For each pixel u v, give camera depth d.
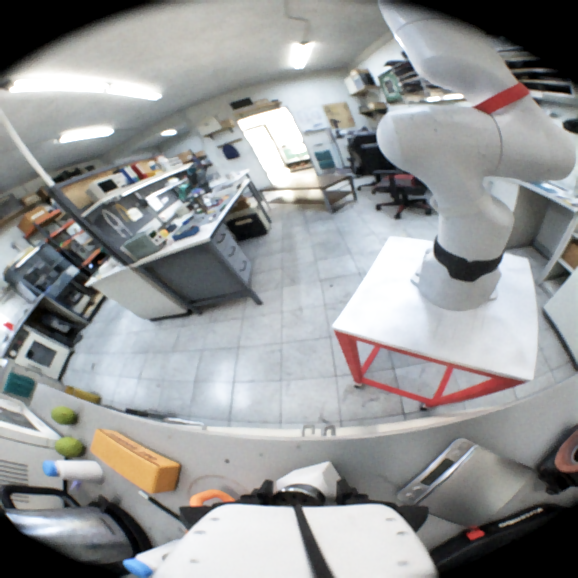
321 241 2.046
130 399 1.307
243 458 0.197
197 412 1.107
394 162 0.189
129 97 1.207
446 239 0.255
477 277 0.256
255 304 1.671
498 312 0.286
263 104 2.550
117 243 1.153
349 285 1.510
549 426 0.086
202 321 1.720
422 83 0.769
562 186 0.531
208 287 1.530
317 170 4.090
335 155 3.108
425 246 0.472
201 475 0.183
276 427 0.928
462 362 0.259
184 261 1.296
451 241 0.247
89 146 2.164
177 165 1.627
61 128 1.033
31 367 1.436
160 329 1.826
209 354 1.436
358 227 2.046
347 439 0.187
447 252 0.265
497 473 0.075
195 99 2.244
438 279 0.321
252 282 1.894
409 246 0.490
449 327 0.311
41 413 0.338
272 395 1.081
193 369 1.375
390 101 1.709
